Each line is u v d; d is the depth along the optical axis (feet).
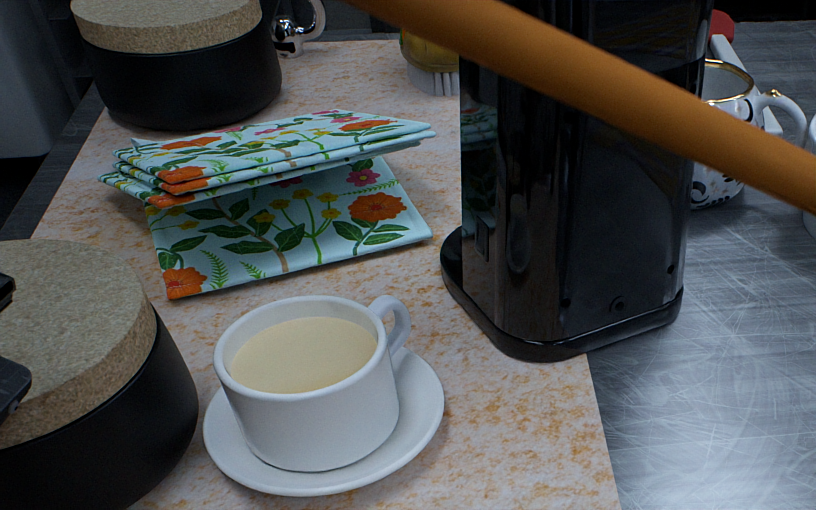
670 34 1.450
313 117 2.411
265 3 8.614
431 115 2.660
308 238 2.095
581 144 1.498
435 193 2.326
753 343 1.910
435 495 1.564
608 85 0.290
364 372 1.462
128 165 2.142
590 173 1.549
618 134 1.527
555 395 1.762
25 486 1.338
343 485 1.491
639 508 1.564
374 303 1.608
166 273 1.980
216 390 1.750
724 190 2.227
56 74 7.964
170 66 2.373
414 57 2.682
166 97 2.424
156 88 2.405
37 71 7.572
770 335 1.932
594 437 1.678
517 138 1.495
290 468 1.541
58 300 1.437
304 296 1.606
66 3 7.195
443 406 1.644
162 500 1.541
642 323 1.895
